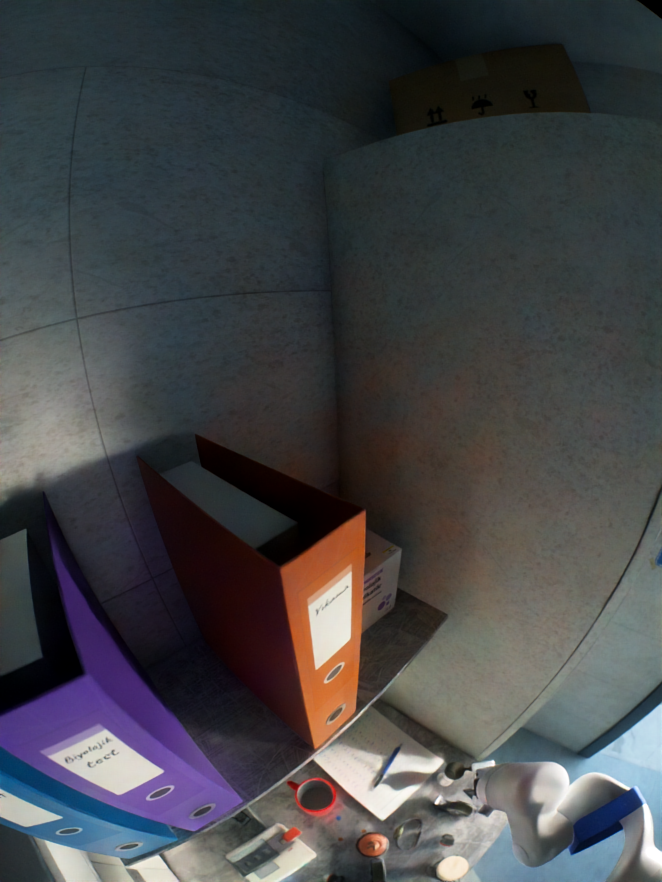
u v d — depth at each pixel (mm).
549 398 283
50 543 175
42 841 106
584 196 176
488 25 235
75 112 145
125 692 145
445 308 333
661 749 579
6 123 101
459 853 297
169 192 253
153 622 378
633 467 231
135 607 355
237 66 218
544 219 216
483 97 248
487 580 403
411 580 513
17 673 99
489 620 417
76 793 106
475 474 376
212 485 265
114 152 196
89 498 292
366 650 410
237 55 208
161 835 149
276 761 270
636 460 227
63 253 209
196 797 167
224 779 245
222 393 373
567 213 197
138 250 258
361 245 376
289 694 241
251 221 327
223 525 215
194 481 273
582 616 303
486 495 372
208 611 315
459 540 421
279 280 380
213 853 332
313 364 458
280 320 399
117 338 274
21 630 121
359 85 338
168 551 344
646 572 637
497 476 354
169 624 396
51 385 241
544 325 262
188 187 264
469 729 513
